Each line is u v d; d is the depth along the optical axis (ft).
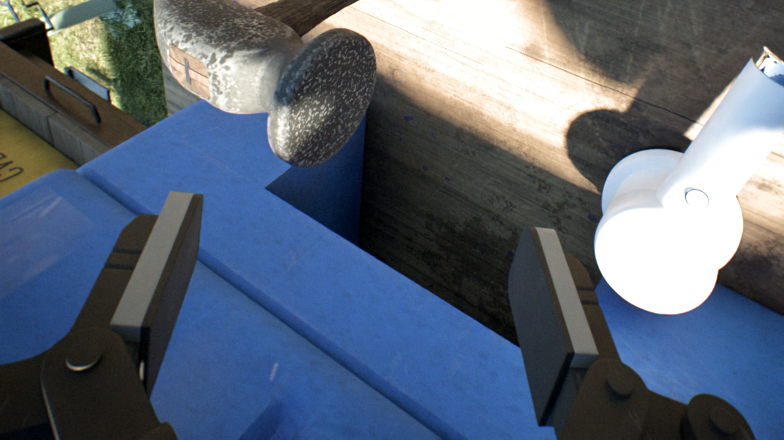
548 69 1.611
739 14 1.314
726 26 1.337
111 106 3.747
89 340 0.340
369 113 2.031
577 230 1.750
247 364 1.168
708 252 1.244
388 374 1.209
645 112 1.509
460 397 1.187
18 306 1.213
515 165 1.784
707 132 1.219
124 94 6.953
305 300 1.325
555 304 0.444
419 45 1.813
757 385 1.281
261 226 1.478
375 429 1.096
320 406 1.120
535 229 0.512
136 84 6.753
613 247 1.318
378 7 1.844
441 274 2.130
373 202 2.185
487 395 1.196
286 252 1.423
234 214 1.500
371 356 1.236
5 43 4.043
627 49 1.475
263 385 1.138
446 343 1.277
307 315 1.296
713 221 1.264
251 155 1.677
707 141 1.213
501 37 1.652
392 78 1.919
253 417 1.089
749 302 1.463
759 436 1.189
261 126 1.785
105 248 1.348
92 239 1.364
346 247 1.453
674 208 1.264
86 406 0.315
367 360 1.228
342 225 2.046
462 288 2.098
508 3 1.603
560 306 0.444
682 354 1.321
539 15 1.568
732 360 1.324
